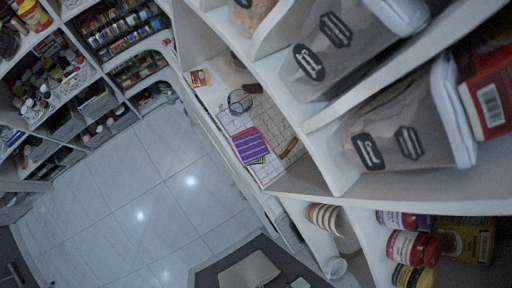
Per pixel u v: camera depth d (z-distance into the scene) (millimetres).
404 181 180
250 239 1536
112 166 1763
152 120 1847
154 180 1746
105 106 1257
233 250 1518
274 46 320
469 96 59
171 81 1385
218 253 1615
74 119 1152
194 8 378
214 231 1668
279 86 333
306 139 317
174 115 1858
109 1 707
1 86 744
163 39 1022
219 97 843
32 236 1590
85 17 699
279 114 832
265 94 849
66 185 1717
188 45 693
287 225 951
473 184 63
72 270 1543
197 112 973
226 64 875
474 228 115
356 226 282
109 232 1645
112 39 873
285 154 780
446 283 146
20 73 803
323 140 316
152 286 1552
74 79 912
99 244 1618
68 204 1681
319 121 263
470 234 124
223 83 856
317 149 313
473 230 117
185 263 1607
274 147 805
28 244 1564
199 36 676
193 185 1742
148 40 1021
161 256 1616
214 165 1777
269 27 253
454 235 176
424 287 150
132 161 1774
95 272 1555
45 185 1582
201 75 855
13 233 1469
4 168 1093
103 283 1535
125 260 1597
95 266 1569
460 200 72
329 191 352
